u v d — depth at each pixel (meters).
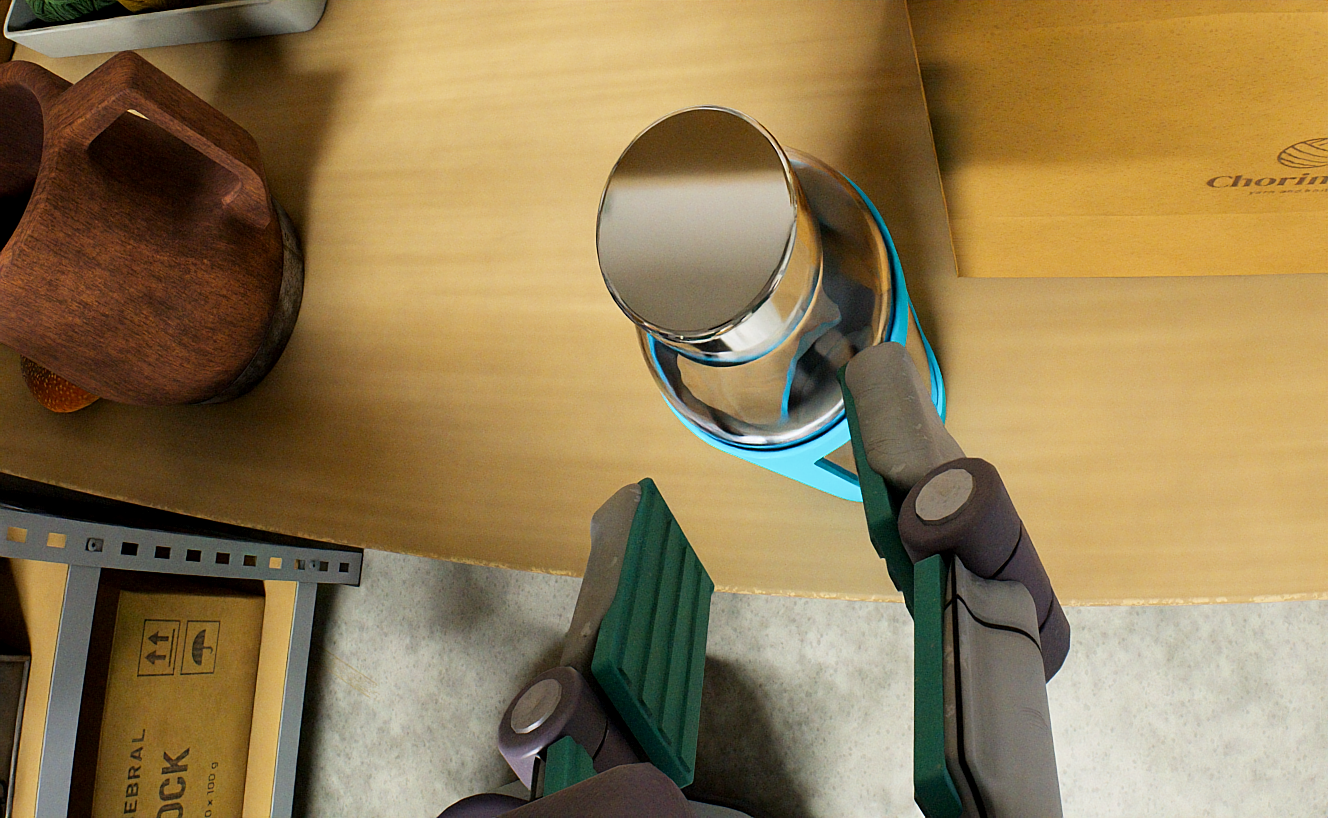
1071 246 0.355
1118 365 0.375
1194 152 0.268
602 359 0.439
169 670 1.007
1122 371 0.373
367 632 1.273
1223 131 0.254
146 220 0.397
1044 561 0.355
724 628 1.152
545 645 1.202
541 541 0.414
